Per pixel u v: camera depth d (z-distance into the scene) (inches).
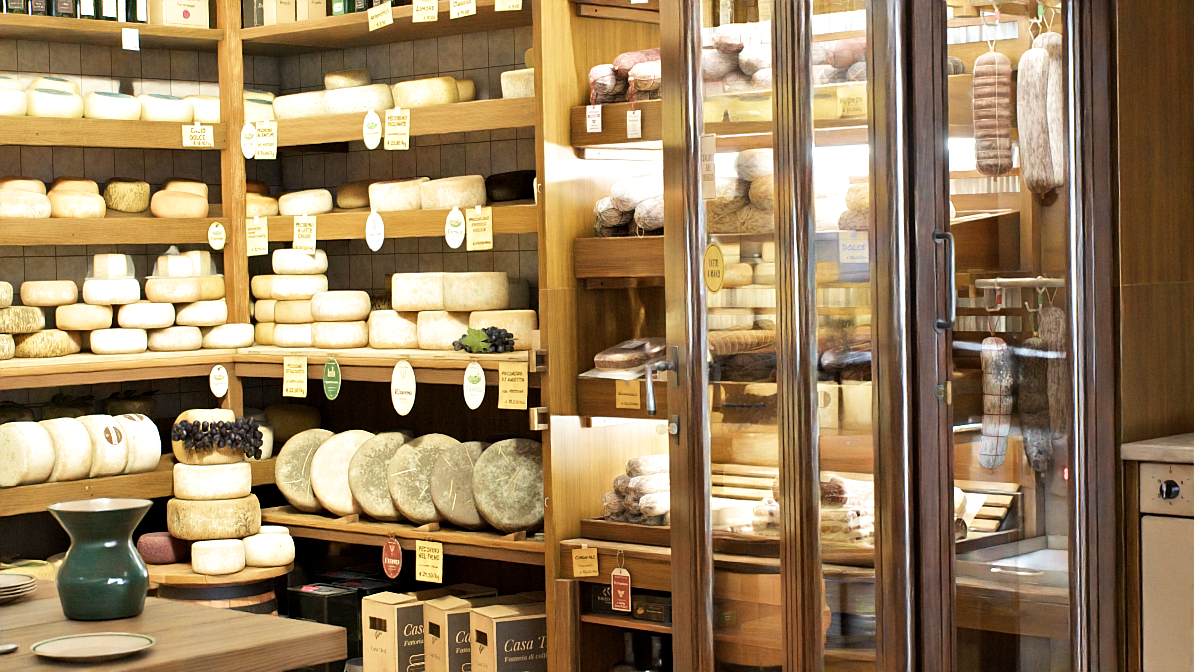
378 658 214.92
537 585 232.47
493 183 224.68
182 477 217.14
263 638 115.75
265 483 235.95
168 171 246.89
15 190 223.75
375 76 246.77
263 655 114.40
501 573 236.24
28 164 233.27
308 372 223.87
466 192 218.38
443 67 238.89
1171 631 157.00
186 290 228.22
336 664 225.64
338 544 255.14
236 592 215.58
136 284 227.39
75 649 112.65
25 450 213.14
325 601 224.58
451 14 213.23
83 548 122.79
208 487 216.27
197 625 120.36
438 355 210.18
